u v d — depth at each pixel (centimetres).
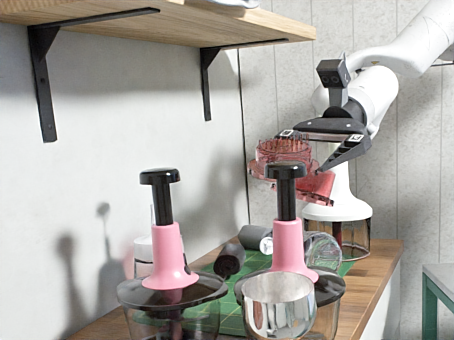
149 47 105.4
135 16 75.3
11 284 76.2
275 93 140.5
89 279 91.4
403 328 142.5
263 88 141.5
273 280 67.1
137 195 103.3
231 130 140.7
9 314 76.1
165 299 72.0
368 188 137.2
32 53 77.6
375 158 134.7
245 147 147.4
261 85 141.5
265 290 67.4
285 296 67.8
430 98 126.6
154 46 107.0
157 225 75.1
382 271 107.6
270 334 60.3
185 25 87.0
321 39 132.8
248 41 116.7
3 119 74.0
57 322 84.8
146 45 104.5
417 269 137.4
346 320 85.4
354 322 84.5
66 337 86.8
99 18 72.4
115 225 97.4
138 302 72.3
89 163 90.5
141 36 96.6
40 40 77.8
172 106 113.9
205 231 129.3
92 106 90.7
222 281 78.8
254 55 140.3
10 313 76.2
